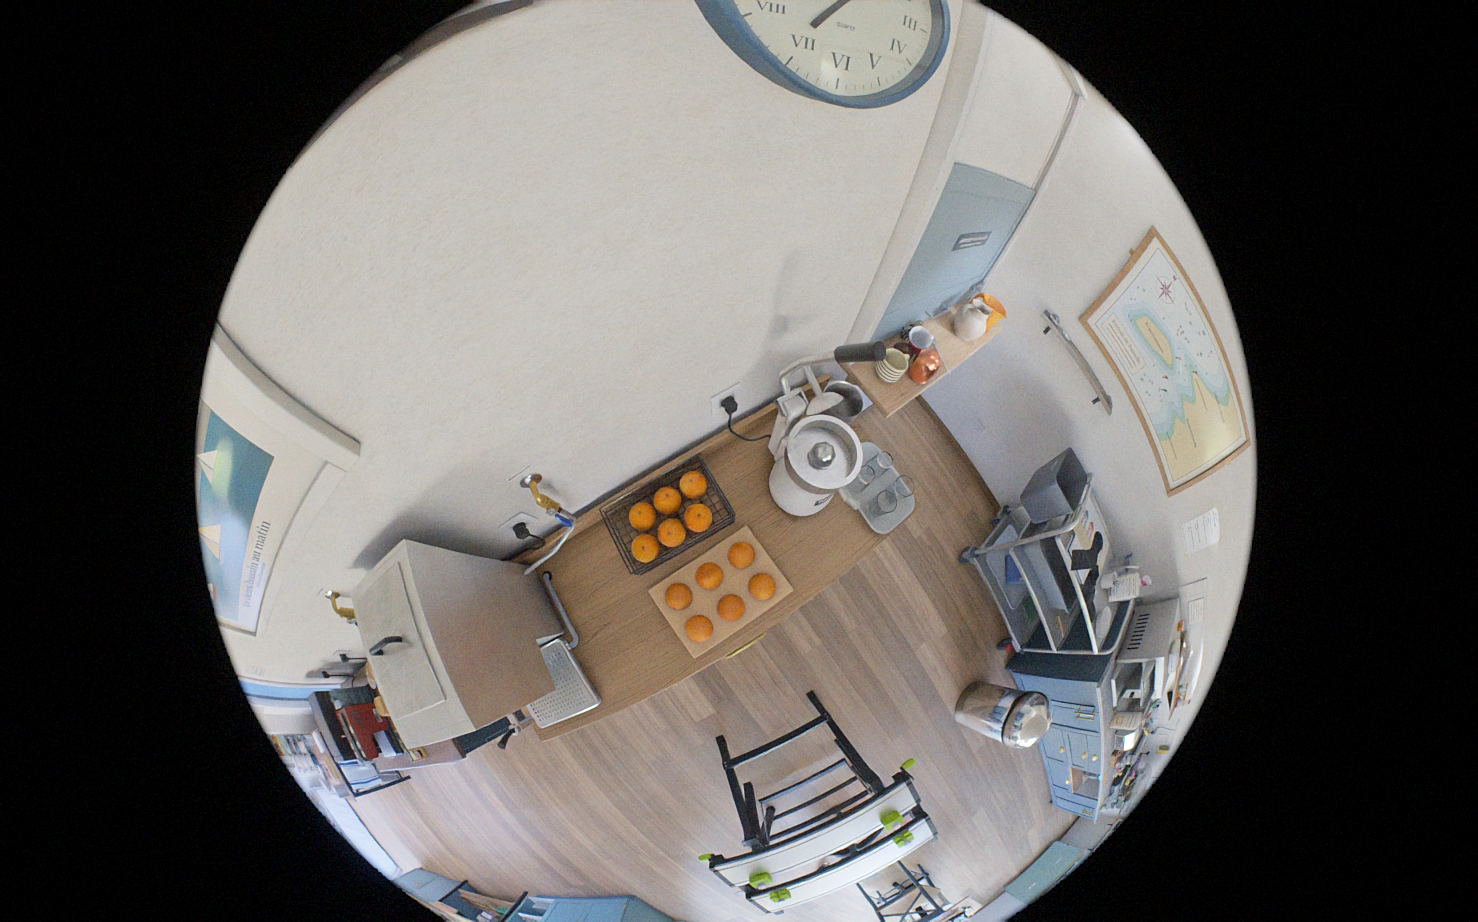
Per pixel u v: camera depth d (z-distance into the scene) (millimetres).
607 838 1046
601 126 175
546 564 850
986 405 1543
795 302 620
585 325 395
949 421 1893
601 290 362
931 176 366
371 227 103
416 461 356
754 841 695
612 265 339
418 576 371
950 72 137
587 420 571
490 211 189
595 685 739
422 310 217
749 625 809
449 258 198
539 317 337
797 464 680
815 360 532
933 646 1525
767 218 391
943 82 168
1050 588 1054
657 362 555
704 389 725
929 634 1552
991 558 1490
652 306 437
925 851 872
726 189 316
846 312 769
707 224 356
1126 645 565
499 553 761
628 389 570
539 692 499
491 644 463
